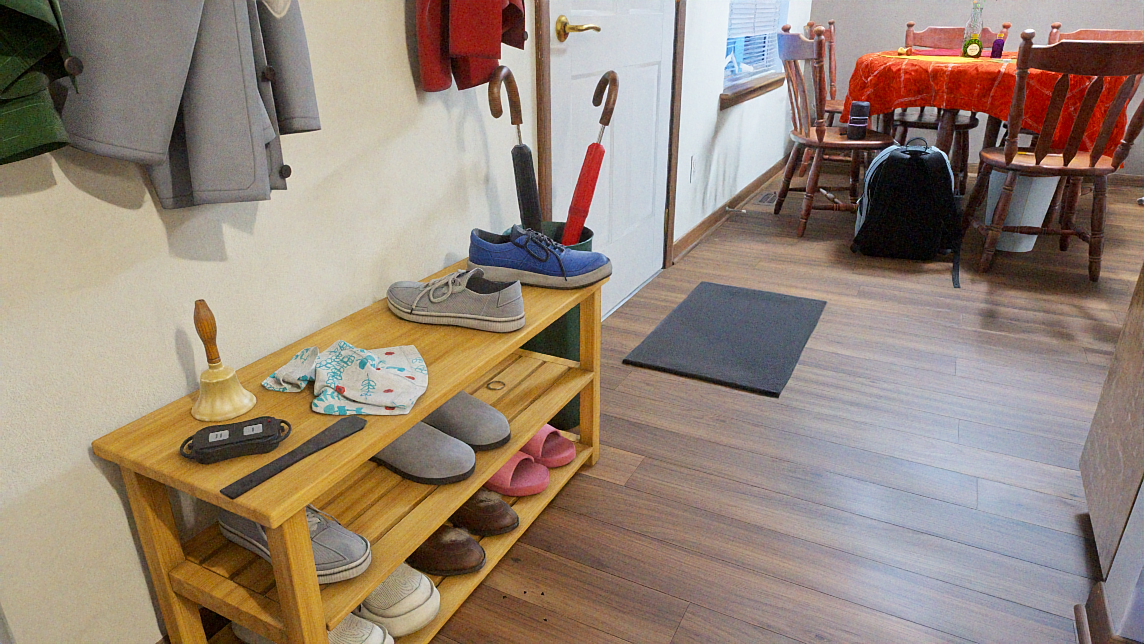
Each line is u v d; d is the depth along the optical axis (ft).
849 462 5.536
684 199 9.903
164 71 2.676
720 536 4.766
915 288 8.943
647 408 6.288
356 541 3.325
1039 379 6.757
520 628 4.065
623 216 8.082
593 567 4.506
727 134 11.221
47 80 2.486
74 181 2.913
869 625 4.078
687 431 5.946
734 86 11.416
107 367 3.169
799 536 4.764
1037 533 4.785
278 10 3.015
